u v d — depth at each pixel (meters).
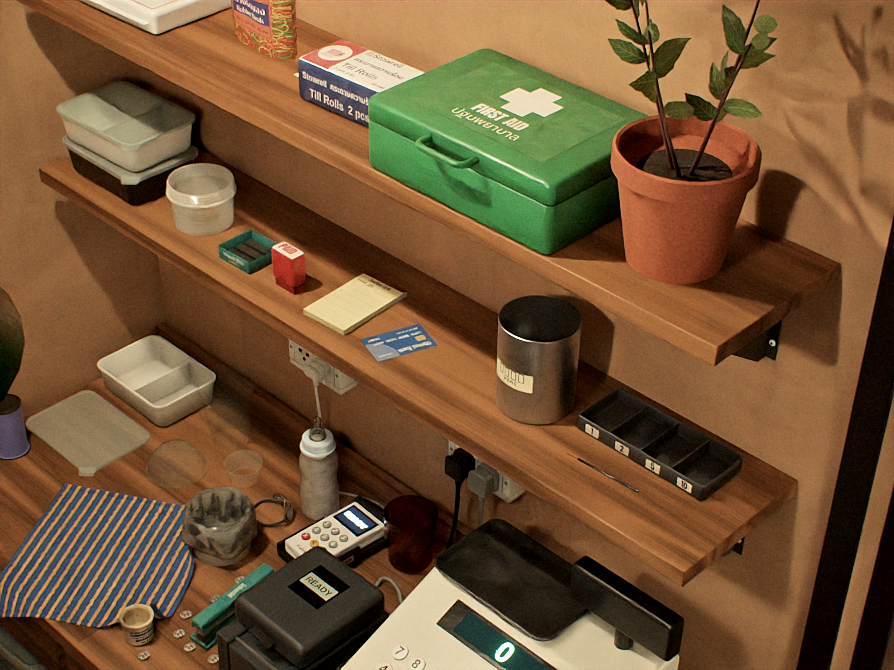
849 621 2.002
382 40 2.009
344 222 2.236
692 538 1.713
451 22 1.901
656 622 1.807
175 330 2.739
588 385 1.940
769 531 1.869
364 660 1.937
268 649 2.036
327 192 2.236
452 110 1.702
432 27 1.930
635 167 1.515
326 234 2.225
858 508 1.737
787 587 1.887
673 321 1.531
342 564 2.100
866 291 1.617
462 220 1.692
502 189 1.624
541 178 1.582
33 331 2.540
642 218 1.547
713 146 1.606
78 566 2.283
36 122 2.368
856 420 1.686
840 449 1.734
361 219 2.204
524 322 1.899
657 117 1.606
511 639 1.904
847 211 1.592
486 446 1.838
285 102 1.906
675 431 1.851
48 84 2.355
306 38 2.060
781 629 1.926
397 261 2.169
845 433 1.718
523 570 1.991
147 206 2.281
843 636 2.010
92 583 2.255
